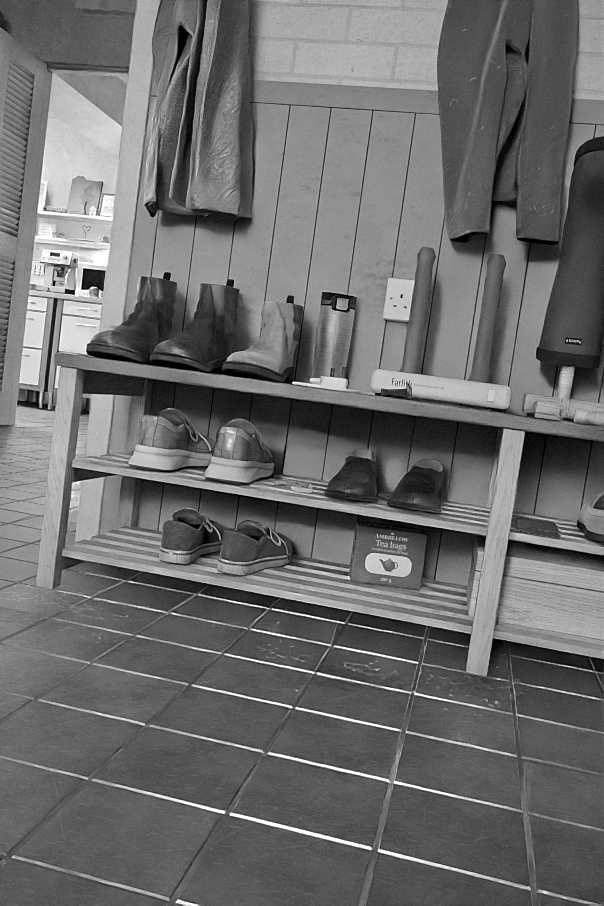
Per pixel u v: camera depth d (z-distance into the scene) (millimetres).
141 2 1869
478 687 1347
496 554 1394
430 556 1803
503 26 1590
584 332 1543
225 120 1711
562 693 1373
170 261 1896
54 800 834
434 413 1395
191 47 1666
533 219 1583
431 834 867
